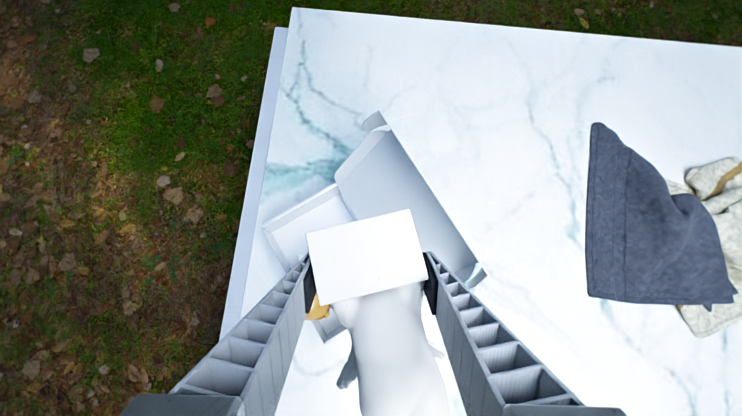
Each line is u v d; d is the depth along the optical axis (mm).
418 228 417
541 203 570
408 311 146
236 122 1475
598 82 620
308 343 521
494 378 80
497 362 92
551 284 541
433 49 634
